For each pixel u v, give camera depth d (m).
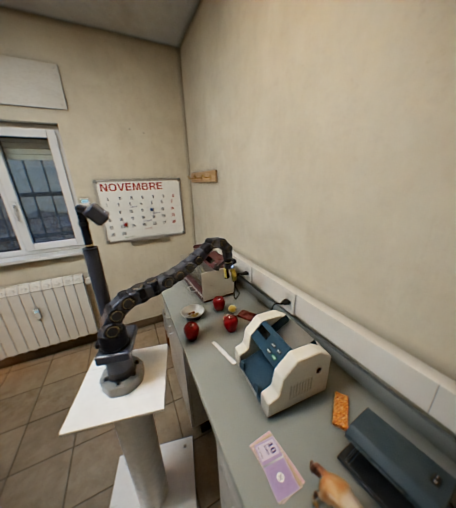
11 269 1.848
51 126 1.755
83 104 1.748
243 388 0.796
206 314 1.244
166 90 1.975
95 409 0.775
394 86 0.563
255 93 1.079
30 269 1.907
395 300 0.652
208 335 1.075
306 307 0.941
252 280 1.343
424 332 0.598
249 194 1.293
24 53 1.530
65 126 1.738
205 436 1.436
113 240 2.131
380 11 0.563
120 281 2.286
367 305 0.736
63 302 1.993
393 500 0.503
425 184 0.541
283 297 1.081
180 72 1.983
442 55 0.476
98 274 0.804
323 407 0.722
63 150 1.831
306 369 0.686
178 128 2.111
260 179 1.166
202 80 1.610
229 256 1.093
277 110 0.962
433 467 0.479
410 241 0.591
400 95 0.555
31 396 1.745
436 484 0.447
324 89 0.742
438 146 0.507
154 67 1.886
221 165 1.568
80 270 2.087
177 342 1.328
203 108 1.681
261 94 1.040
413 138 0.547
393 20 0.542
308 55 0.775
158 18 1.571
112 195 2.015
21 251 1.901
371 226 0.678
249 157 1.225
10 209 1.789
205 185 1.931
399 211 0.602
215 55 1.372
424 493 0.439
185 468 1.269
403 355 0.636
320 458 0.591
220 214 1.739
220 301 1.238
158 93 1.954
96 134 1.841
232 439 0.640
